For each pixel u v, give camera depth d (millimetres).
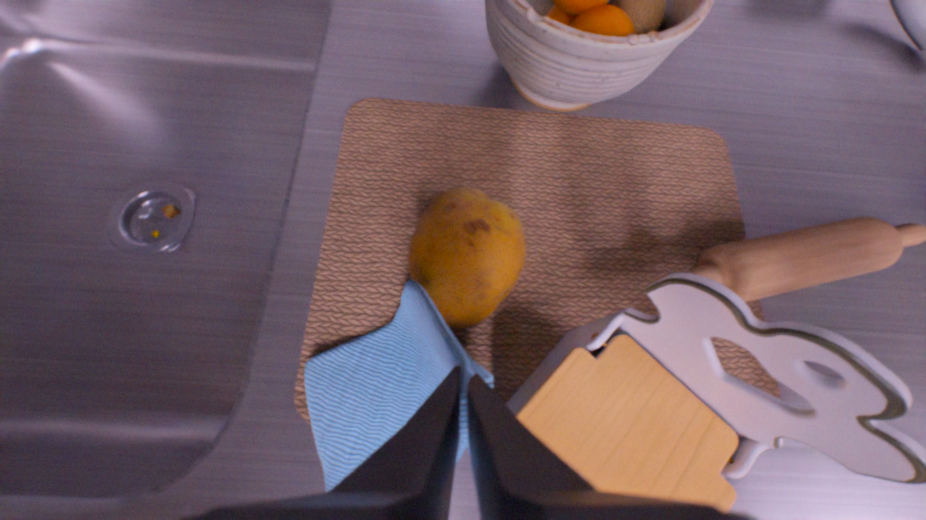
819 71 365
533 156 307
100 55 567
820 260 247
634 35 222
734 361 263
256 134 548
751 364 263
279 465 227
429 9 357
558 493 59
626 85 270
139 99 553
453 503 227
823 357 109
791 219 308
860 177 327
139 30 540
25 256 470
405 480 67
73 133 529
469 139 308
